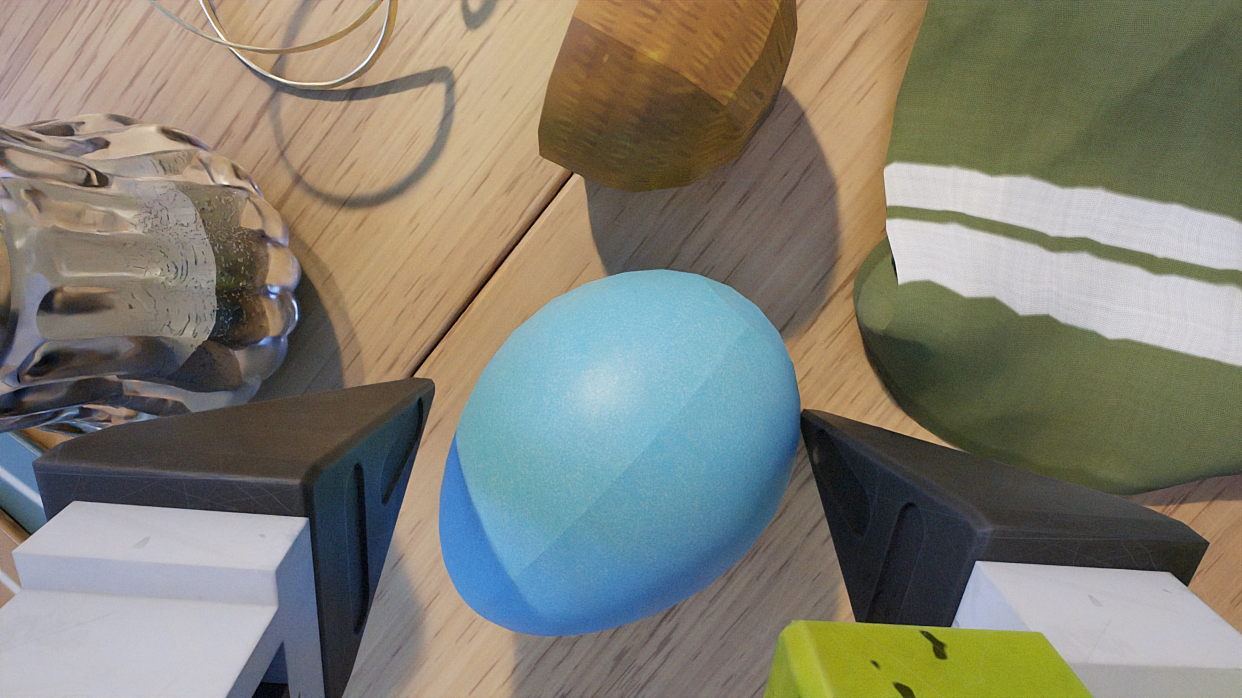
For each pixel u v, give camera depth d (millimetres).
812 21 152
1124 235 151
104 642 56
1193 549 74
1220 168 146
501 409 111
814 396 161
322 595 73
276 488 67
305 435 80
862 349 160
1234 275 148
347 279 159
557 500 105
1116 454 154
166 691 53
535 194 157
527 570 111
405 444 110
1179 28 136
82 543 61
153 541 62
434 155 156
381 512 95
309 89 155
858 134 155
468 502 115
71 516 64
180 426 78
